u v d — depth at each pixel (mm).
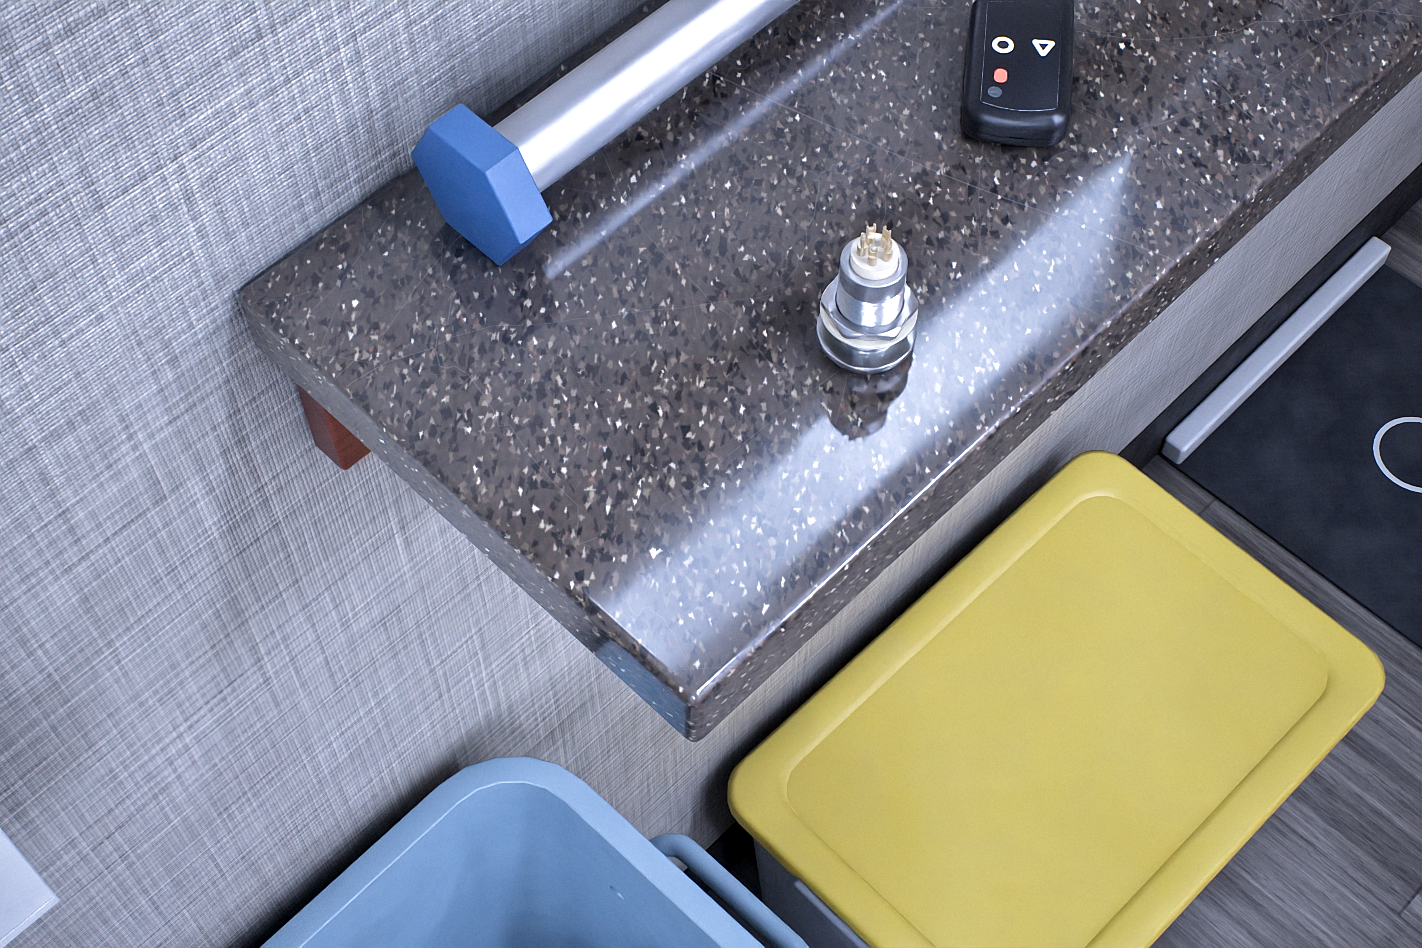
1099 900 1239
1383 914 1473
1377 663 1325
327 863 931
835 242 613
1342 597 1622
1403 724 1559
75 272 550
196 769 779
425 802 928
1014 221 617
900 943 1220
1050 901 1239
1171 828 1265
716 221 618
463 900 1006
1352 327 1768
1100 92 647
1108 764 1290
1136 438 1607
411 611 833
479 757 990
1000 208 620
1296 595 1354
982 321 596
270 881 896
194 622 710
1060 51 636
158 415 619
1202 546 1375
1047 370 586
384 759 906
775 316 597
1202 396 1690
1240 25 664
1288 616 1345
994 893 1242
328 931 903
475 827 959
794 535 555
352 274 607
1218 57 656
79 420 591
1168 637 1341
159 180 552
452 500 571
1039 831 1264
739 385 583
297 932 893
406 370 587
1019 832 1264
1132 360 1451
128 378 596
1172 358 1536
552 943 1106
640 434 574
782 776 1283
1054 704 1313
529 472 567
